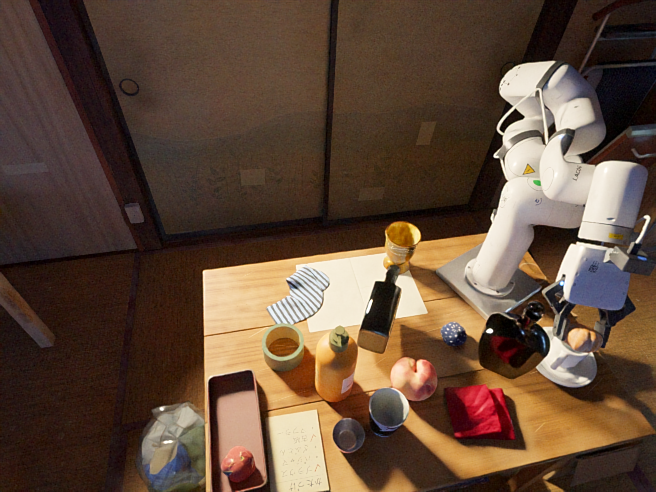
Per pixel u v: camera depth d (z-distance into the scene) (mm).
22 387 1576
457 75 1735
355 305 1041
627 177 664
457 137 1974
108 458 1423
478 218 2314
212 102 1636
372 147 1913
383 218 2275
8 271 1937
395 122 1840
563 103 884
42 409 1524
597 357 971
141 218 1872
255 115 1714
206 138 1744
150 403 1554
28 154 1591
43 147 1583
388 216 2271
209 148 1781
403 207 2246
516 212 872
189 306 1849
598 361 964
